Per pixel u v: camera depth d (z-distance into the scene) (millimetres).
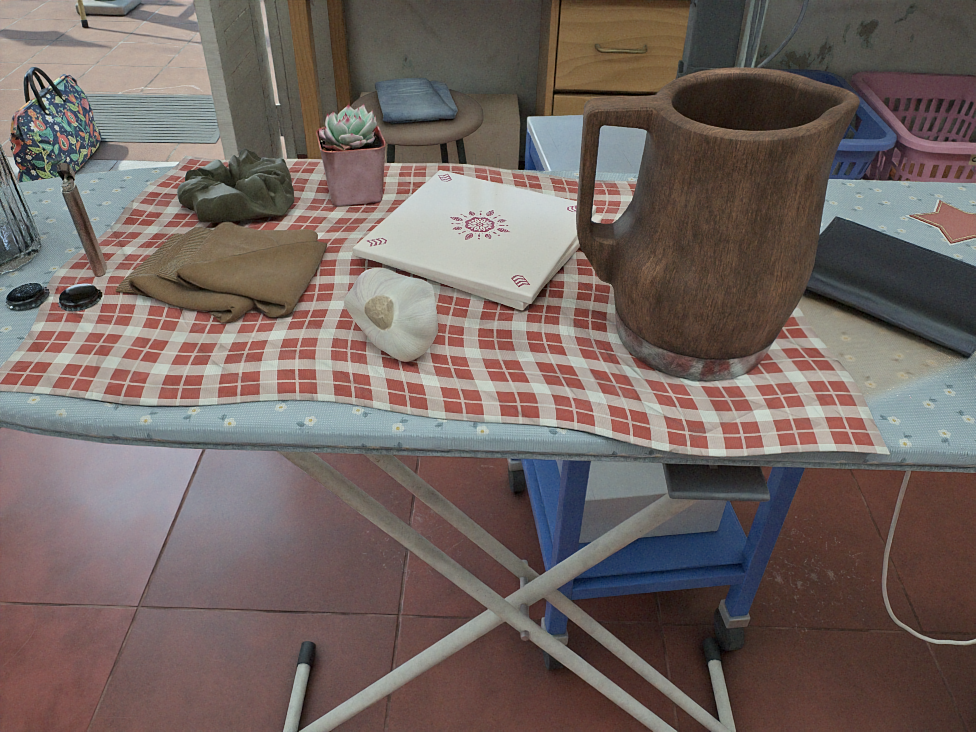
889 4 2216
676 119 459
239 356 558
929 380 554
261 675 1297
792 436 506
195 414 513
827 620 1397
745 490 554
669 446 497
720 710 1247
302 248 635
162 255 639
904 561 1497
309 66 1873
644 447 509
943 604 1427
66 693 1267
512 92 2395
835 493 1625
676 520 1230
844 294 605
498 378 545
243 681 1288
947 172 2189
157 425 509
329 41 2313
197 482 1613
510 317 599
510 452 517
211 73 1979
